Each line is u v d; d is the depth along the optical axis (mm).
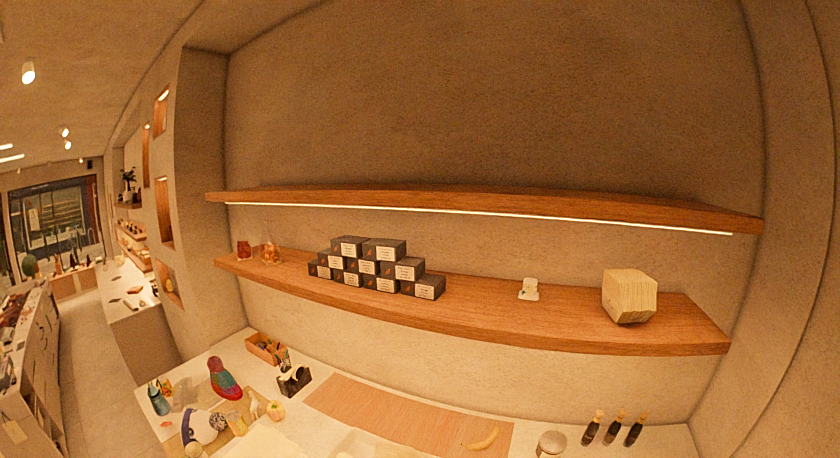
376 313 736
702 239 623
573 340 544
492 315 682
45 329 973
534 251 871
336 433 933
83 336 1784
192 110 1169
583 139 743
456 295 806
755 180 485
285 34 1093
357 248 828
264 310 1540
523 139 817
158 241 1468
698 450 516
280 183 1257
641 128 658
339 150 1084
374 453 813
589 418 883
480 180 896
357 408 1090
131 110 1615
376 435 943
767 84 348
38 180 1738
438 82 879
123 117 1859
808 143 218
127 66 1076
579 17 648
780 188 380
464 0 774
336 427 966
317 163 1141
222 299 1490
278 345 1347
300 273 966
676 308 588
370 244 816
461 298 786
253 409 909
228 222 1529
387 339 1180
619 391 817
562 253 836
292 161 1199
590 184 762
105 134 2269
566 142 766
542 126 785
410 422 1023
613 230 756
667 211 420
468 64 828
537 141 801
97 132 2030
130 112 1641
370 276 836
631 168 698
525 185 843
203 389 1001
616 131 695
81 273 2822
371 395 1182
